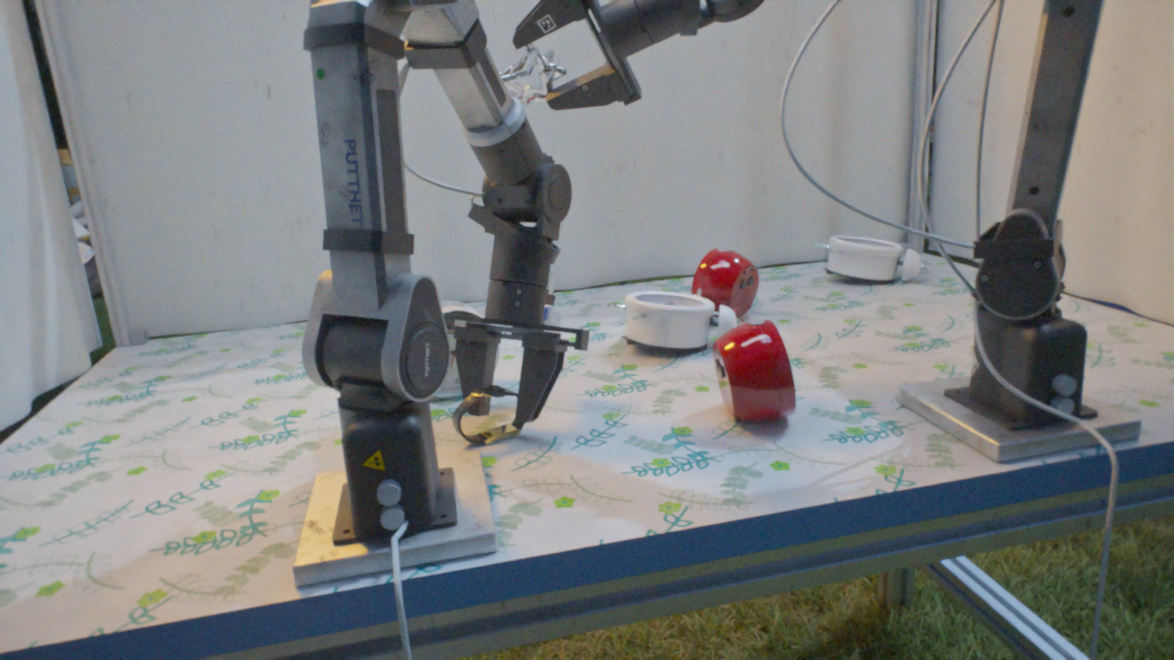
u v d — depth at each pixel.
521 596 0.567
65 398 0.946
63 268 1.016
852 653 1.466
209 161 1.134
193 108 1.116
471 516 0.587
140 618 0.521
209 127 1.122
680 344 0.940
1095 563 1.647
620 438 0.739
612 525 0.594
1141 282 0.987
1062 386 0.654
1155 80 0.945
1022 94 1.148
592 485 0.656
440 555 0.559
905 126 1.351
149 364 1.055
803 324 1.040
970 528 0.669
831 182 1.360
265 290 1.188
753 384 0.711
